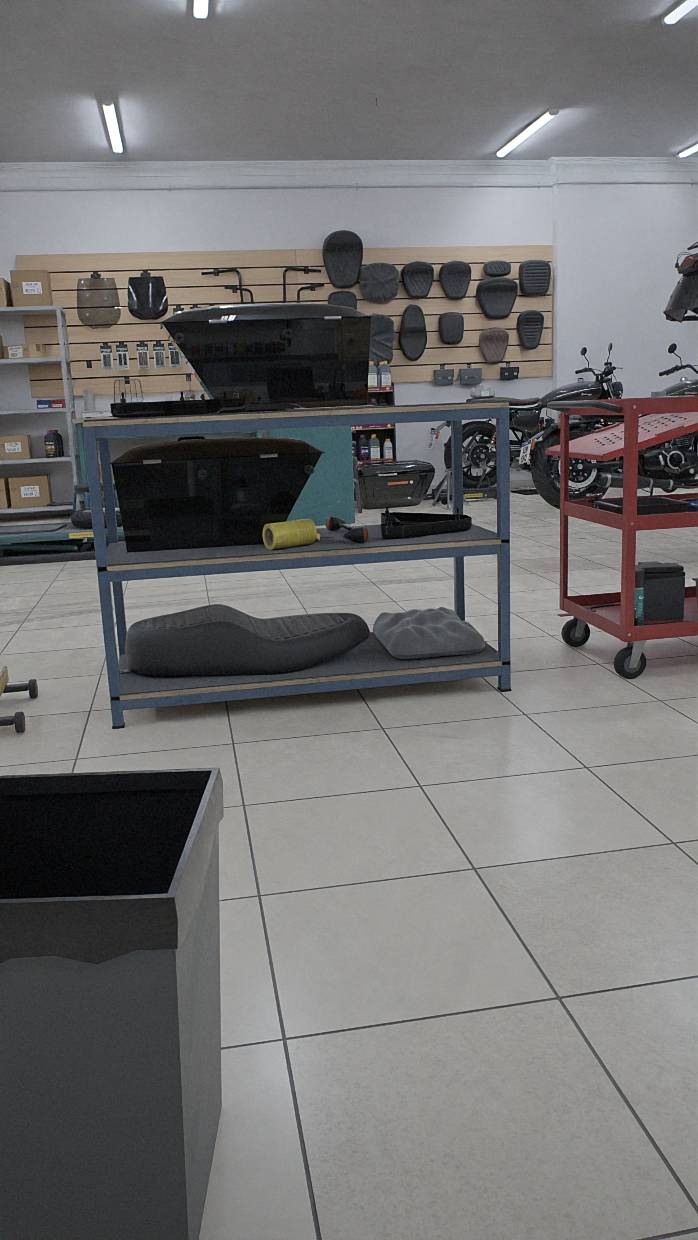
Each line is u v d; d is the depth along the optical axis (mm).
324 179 8361
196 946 961
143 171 8075
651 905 1613
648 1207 1010
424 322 8623
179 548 2782
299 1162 1095
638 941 1508
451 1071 1234
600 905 1621
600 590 4229
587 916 1588
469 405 2631
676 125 7603
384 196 8485
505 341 8835
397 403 8893
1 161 7781
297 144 7703
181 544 2780
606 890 1669
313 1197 1046
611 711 2611
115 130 6963
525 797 2075
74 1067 872
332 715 2685
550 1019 1329
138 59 5684
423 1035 1307
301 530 2698
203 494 2758
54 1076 875
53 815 1122
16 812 1122
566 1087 1195
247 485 2770
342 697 2846
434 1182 1057
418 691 2871
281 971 1472
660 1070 1217
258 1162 1097
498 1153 1094
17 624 4066
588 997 1373
